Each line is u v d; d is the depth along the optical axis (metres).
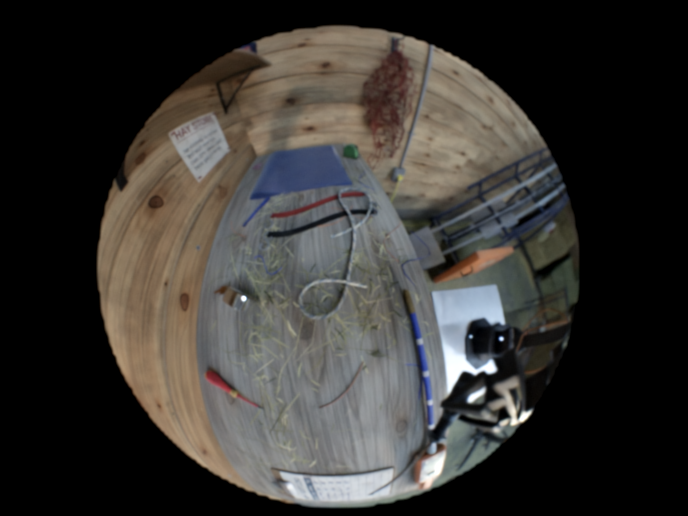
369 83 0.330
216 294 0.278
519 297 1.061
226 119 0.287
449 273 0.942
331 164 0.515
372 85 0.340
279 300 0.280
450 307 0.388
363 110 0.490
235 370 0.207
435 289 1.165
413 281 0.300
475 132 0.453
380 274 0.307
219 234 0.360
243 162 0.491
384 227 0.367
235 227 0.370
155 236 0.145
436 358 0.225
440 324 0.366
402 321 0.264
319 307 0.276
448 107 0.362
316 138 0.638
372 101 0.396
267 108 0.395
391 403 0.189
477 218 0.923
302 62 0.189
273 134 0.551
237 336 0.241
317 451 0.134
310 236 0.350
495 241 1.495
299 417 0.175
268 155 0.620
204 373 0.188
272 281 0.297
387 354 0.236
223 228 0.371
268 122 0.474
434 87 0.265
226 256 0.325
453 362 0.307
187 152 0.179
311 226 0.356
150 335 0.101
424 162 0.820
